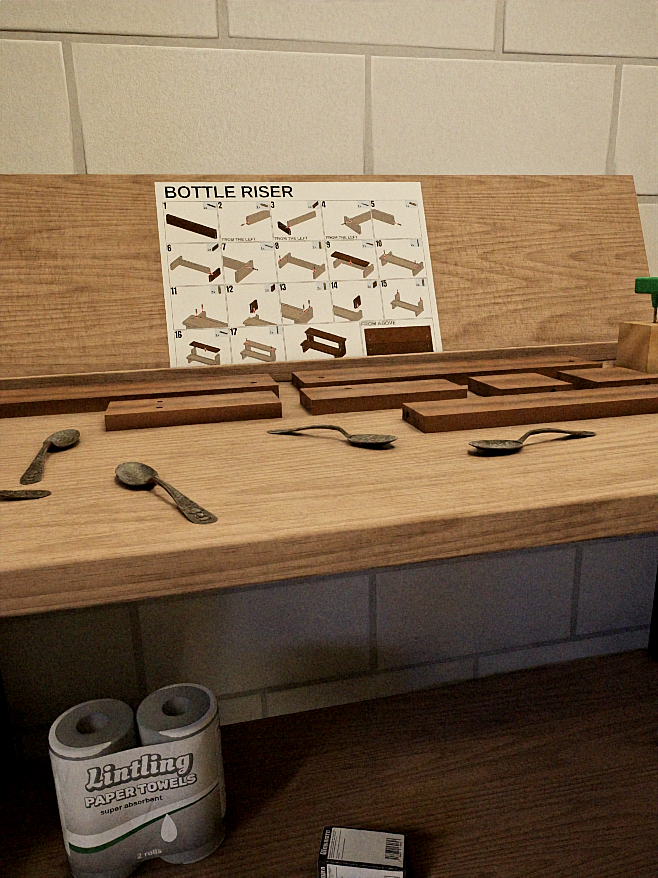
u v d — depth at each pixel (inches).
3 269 36.22
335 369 37.84
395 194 41.59
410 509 18.18
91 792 34.21
